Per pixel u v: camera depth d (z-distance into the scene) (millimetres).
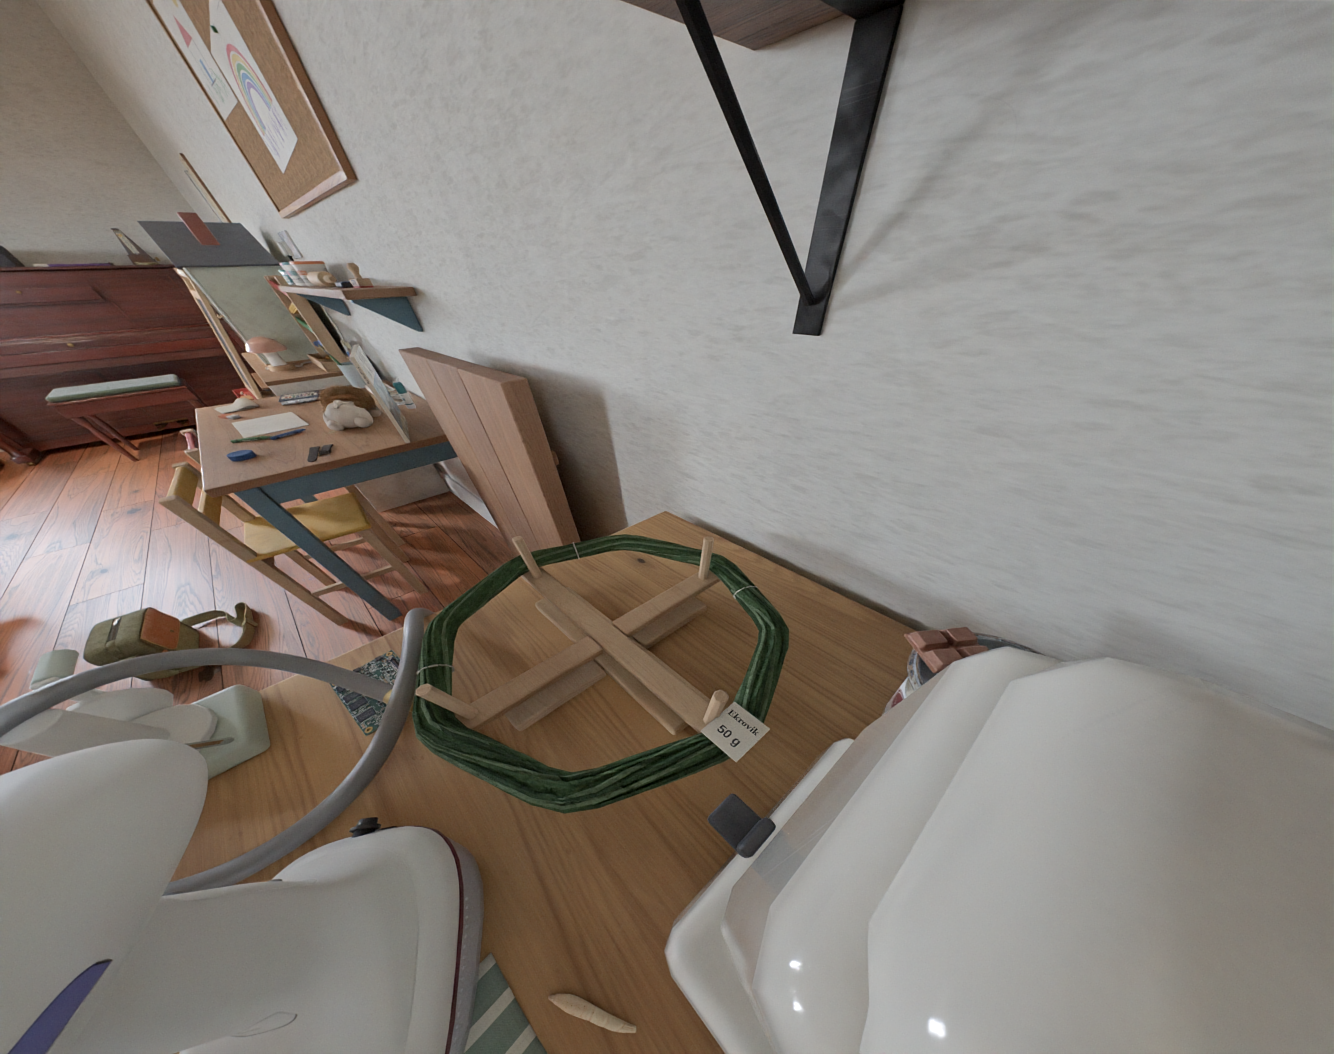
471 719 295
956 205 221
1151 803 61
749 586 375
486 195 492
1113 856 56
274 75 668
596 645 349
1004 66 184
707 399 439
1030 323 228
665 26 264
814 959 61
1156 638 278
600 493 794
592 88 322
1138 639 287
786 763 297
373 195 704
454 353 891
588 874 246
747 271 324
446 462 1749
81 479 2289
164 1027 110
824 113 236
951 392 276
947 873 62
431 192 572
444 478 1935
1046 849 59
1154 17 154
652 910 232
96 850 91
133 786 106
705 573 408
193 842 266
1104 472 245
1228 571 233
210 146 1302
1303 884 51
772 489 453
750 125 264
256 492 872
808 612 424
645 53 281
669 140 305
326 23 508
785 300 316
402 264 796
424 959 175
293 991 145
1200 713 71
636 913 231
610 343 497
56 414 2537
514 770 244
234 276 1412
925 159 219
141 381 2418
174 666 293
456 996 180
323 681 368
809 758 300
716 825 170
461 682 363
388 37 447
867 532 396
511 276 559
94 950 81
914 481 332
